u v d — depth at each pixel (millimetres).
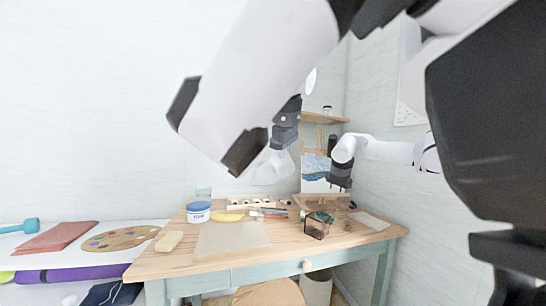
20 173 652
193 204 656
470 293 495
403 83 195
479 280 478
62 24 648
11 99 615
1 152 620
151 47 777
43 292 590
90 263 507
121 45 734
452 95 145
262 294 615
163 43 792
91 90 715
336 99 1173
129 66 755
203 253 433
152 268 381
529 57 96
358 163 1035
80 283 666
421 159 380
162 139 839
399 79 777
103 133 750
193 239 521
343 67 1164
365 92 997
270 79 135
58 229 627
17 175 648
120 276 712
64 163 708
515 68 104
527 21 94
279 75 135
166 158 855
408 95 202
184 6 802
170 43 802
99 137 746
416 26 168
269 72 131
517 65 102
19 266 438
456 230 548
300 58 131
